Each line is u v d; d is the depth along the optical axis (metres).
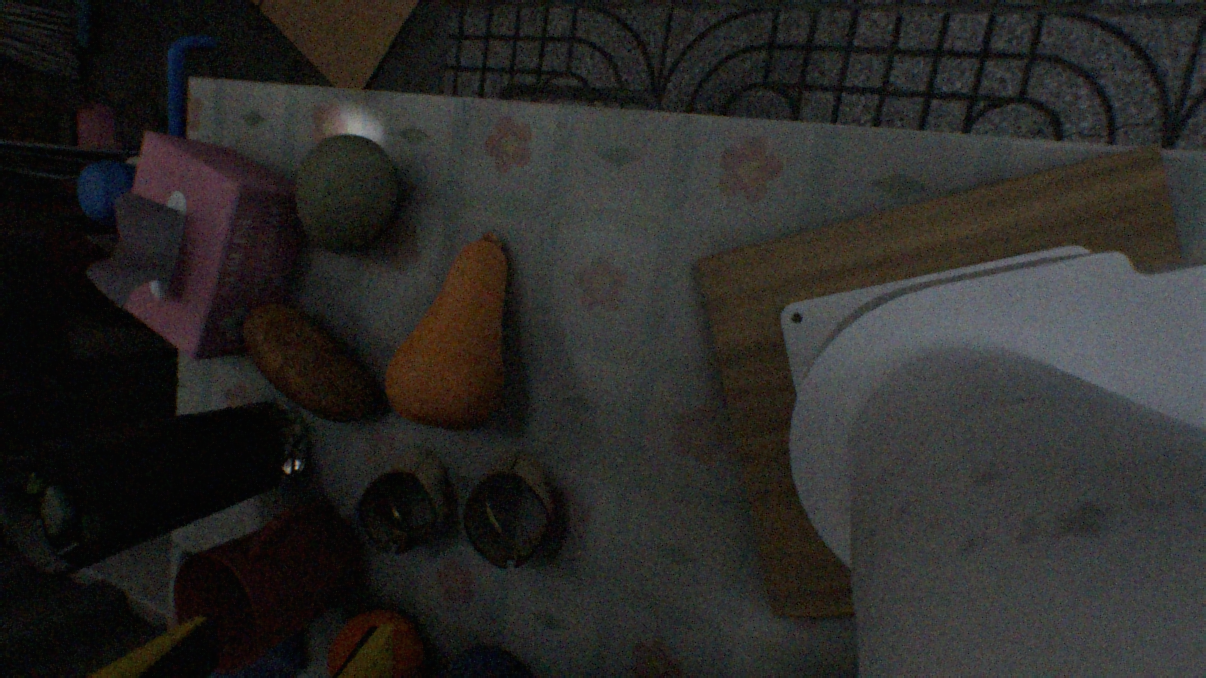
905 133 0.290
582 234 0.357
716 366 0.335
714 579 0.347
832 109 1.029
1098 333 0.193
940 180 0.286
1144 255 0.246
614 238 0.350
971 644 0.059
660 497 0.354
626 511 0.364
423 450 0.413
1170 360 0.187
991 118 0.945
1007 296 0.201
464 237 0.388
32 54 1.652
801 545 0.309
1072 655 0.050
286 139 0.437
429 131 0.390
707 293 0.314
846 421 0.221
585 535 0.376
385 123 0.403
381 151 0.372
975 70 0.947
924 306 0.211
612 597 0.373
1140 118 0.877
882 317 0.216
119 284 0.390
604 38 1.167
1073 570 0.056
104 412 1.135
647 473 0.356
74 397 1.183
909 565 0.079
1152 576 0.051
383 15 1.346
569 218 0.359
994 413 0.115
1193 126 0.856
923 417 0.138
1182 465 0.068
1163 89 0.865
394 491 0.430
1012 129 0.936
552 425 0.377
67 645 0.610
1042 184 0.256
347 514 0.450
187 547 0.524
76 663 0.590
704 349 0.336
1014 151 0.274
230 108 0.455
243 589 0.431
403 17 1.328
